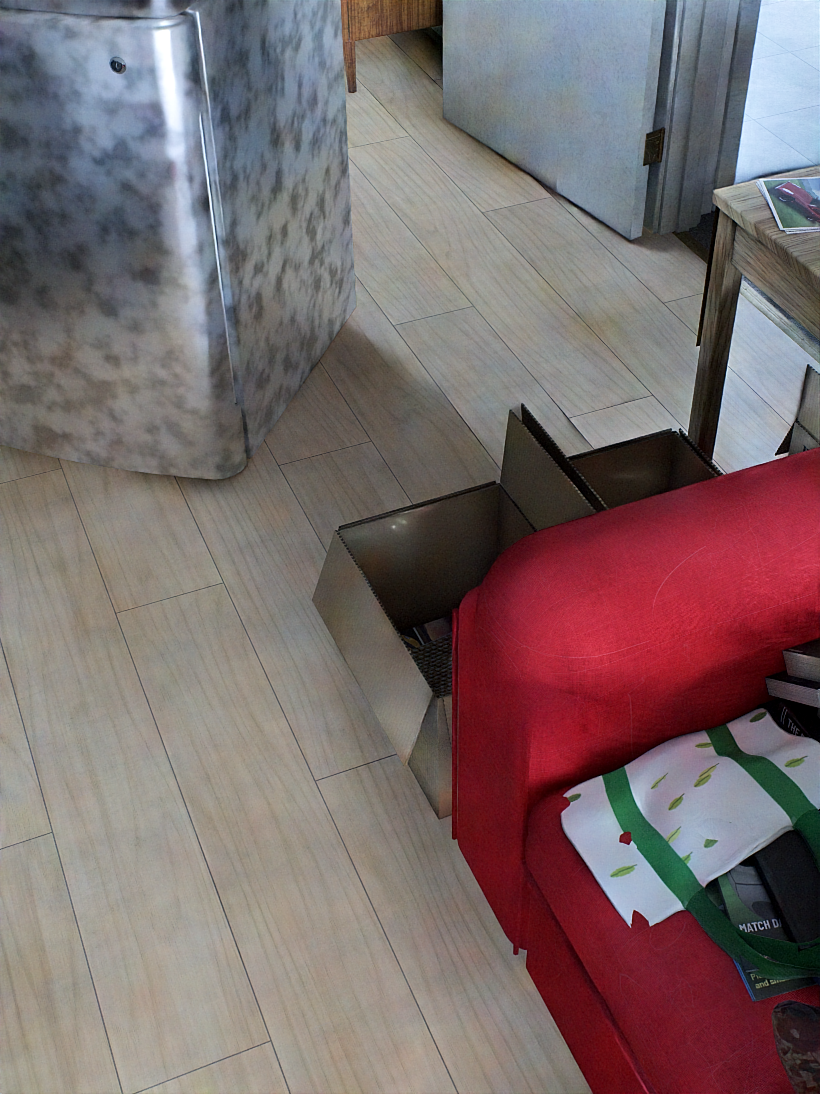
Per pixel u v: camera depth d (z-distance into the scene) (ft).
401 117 12.571
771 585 5.102
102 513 8.558
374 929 6.346
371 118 12.567
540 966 5.730
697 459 7.483
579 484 6.660
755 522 5.146
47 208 7.533
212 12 7.040
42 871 6.619
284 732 7.224
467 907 6.422
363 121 12.526
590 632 4.914
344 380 9.557
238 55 7.411
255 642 7.711
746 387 9.400
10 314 8.108
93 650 7.691
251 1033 5.983
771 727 5.194
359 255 10.793
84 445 8.617
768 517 5.162
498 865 5.824
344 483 8.728
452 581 7.644
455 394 9.410
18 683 7.519
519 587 5.028
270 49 7.769
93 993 6.140
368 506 8.558
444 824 6.771
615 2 9.964
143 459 8.569
